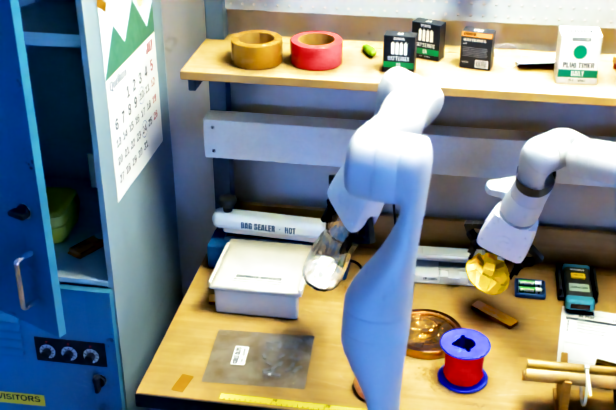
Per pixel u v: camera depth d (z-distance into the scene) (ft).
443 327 6.688
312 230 7.159
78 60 7.411
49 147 7.804
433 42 6.538
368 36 7.008
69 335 6.757
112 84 6.251
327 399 6.091
